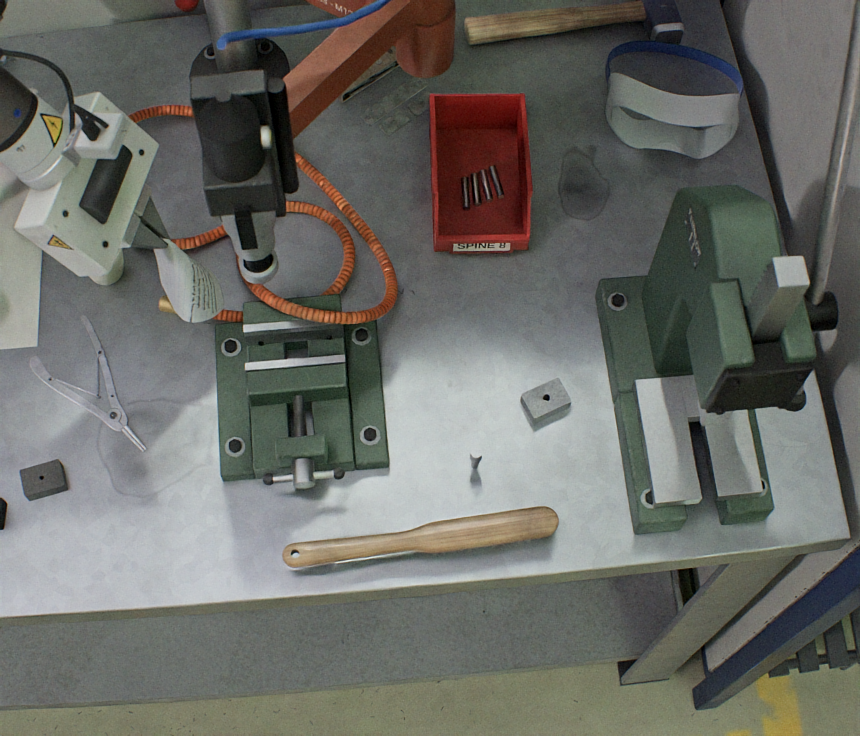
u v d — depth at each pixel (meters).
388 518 1.271
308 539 1.261
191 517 1.267
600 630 1.934
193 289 1.225
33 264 1.375
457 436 1.307
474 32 1.480
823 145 1.311
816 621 1.459
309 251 1.388
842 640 1.995
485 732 2.064
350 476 1.288
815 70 1.307
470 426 1.311
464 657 1.914
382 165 1.433
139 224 1.143
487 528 1.232
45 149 1.026
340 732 2.059
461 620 1.937
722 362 1.006
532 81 1.484
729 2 1.574
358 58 1.074
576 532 1.269
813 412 1.324
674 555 1.261
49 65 1.020
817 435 1.314
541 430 1.311
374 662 1.909
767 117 1.484
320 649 1.915
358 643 1.920
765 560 1.391
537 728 2.068
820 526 1.275
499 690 2.092
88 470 1.284
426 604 1.946
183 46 1.497
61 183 1.050
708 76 1.494
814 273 1.039
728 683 1.861
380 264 1.371
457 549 1.230
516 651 1.919
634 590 1.960
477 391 1.327
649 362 1.299
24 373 1.325
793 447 1.308
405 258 1.386
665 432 1.252
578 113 1.467
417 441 1.304
